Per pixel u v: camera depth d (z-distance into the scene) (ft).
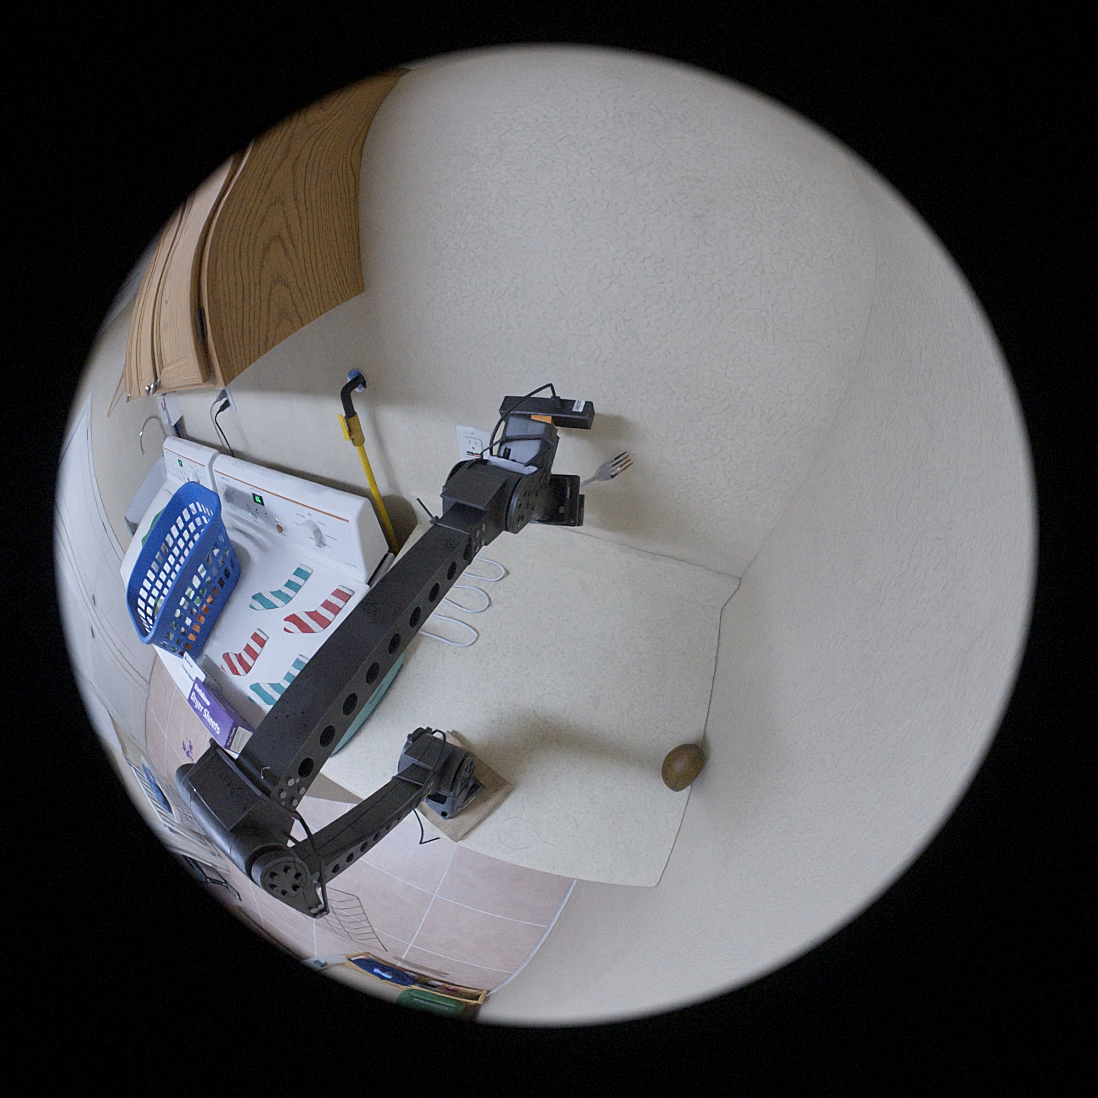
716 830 1.284
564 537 2.596
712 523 2.185
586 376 1.766
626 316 1.472
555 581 2.769
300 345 2.047
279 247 0.920
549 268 1.393
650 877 1.469
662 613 2.631
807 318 1.135
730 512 2.078
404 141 0.837
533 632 2.518
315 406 2.472
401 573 0.881
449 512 1.102
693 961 0.368
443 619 2.530
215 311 0.785
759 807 1.066
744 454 1.775
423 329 1.793
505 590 2.707
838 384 1.278
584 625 2.562
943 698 0.353
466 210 1.224
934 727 0.333
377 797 0.990
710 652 2.441
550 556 2.800
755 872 0.753
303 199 0.813
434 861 3.442
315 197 0.875
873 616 0.882
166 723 3.365
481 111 0.678
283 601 2.490
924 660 0.527
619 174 0.946
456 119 0.725
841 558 1.202
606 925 1.546
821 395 1.364
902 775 0.369
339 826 0.740
